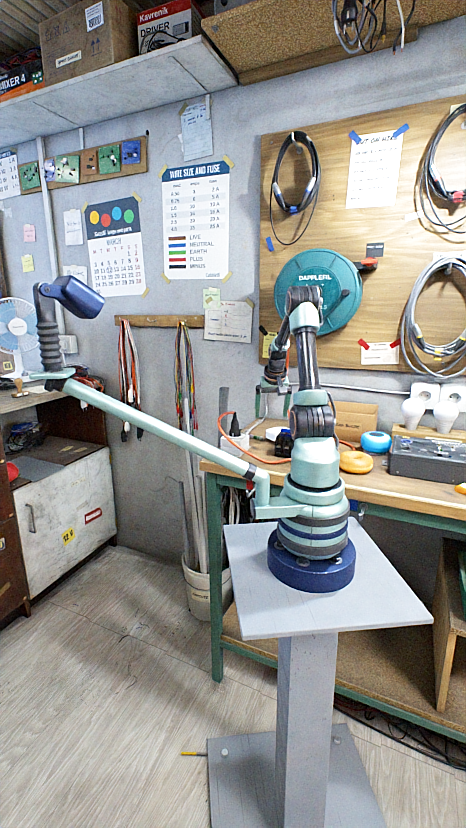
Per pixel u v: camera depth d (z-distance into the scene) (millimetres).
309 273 1265
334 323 1268
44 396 1624
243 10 1041
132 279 1739
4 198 1948
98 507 1986
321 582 723
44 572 1714
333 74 1241
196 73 1290
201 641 1556
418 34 1130
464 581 1015
